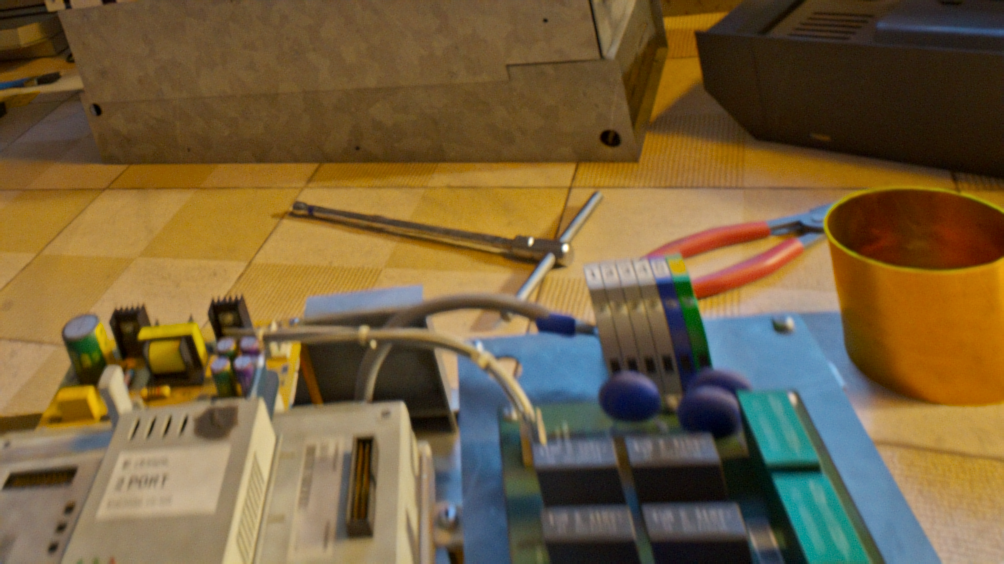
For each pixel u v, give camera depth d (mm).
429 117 1103
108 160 1395
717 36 967
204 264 1059
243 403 385
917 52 835
